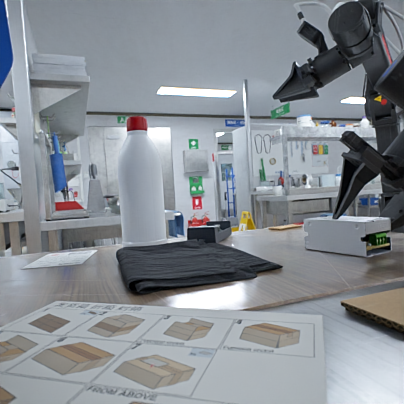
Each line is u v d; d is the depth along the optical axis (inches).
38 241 59.10
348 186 17.47
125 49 141.10
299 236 23.21
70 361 7.20
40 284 14.12
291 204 108.99
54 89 62.72
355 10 23.71
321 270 13.64
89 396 5.93
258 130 190.92
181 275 12.78
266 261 14.69
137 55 147.86
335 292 10.97
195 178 267.85
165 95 210.32
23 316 10.27
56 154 61.86
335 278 12.37
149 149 20.61
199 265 14.31
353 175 16.35
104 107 229.74
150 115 254.38
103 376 6.55
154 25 122.55
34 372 6.83
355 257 15.64
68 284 13.83
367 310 8.62
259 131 191.16
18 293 12.92
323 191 112.16
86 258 19.42
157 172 20.82
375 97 33.61
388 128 33.79
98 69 161.26
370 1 25.73
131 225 20.35
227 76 182.12
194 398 5.72
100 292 12.38
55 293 12.61
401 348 7.17
